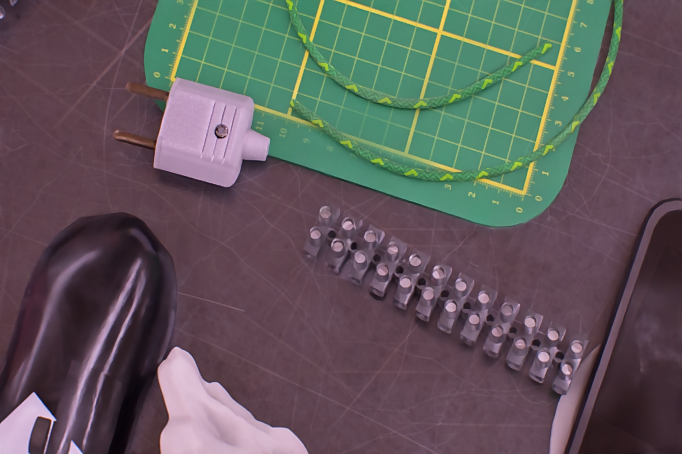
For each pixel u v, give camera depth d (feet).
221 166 2.575
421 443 2.540
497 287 2.591
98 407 2.446
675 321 2.520
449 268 2.561
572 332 2.576
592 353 2.550
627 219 2.614
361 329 2.577
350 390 2.557
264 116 2.639
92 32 2.679
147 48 2.663
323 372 2.563
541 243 2.606
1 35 2.678
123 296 2.471
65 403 2.437
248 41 2.666
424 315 2.569
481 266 2.598
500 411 2.550
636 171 2.630
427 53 2.661
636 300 2.526
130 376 2.476
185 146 2.578
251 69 2.656
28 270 2.597
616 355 2.509
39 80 2.662
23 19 2.683
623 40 2.676
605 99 2.655
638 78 2.662
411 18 2.674
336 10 2.677
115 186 2.625
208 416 2.451
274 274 2.595
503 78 2.652
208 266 2.598
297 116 2.639
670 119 2.648
